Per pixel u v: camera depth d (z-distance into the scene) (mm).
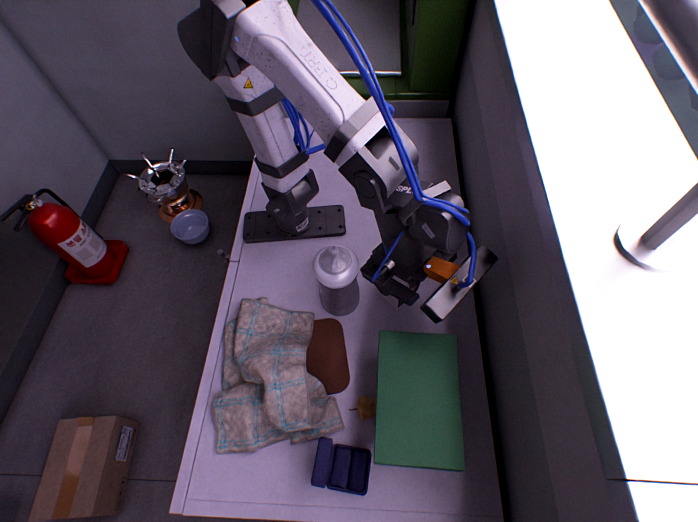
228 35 417
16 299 1258
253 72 501
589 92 500
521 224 511
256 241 764
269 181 633
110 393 1468
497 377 596
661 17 347
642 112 477
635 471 284
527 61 538
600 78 513
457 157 911
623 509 284
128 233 1849
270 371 558
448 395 522
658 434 296
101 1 1329
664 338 333
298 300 701
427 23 801
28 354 1531
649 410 305
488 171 662
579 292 358
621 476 287
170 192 1730
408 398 522
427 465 480
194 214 1814
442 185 457
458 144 903
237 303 702
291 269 735
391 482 550
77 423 1275
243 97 511
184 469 570
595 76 516
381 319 676
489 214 652
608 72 519
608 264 372
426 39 829
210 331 1580
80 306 1660
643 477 282
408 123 931
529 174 463
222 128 1765
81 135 1782
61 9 1358
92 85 1608
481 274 521
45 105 1588
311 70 422
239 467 567
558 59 537
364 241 761
